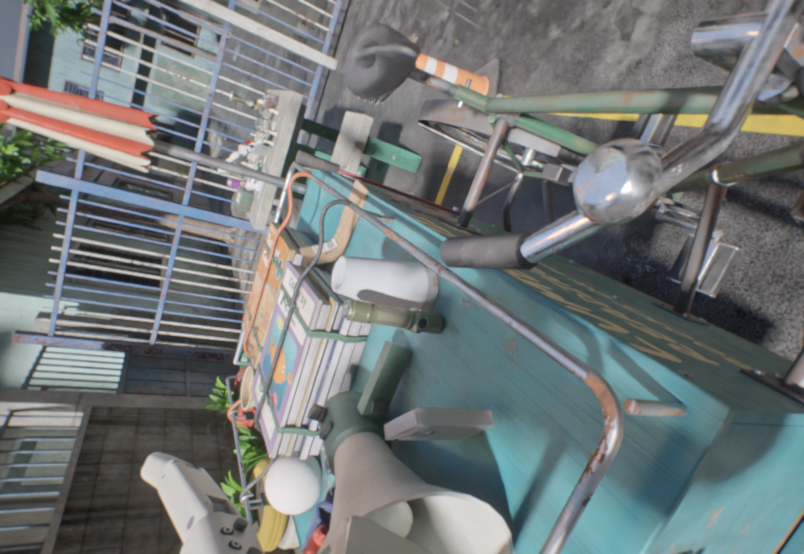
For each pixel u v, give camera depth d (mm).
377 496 372
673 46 1338
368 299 544
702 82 1244
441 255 430
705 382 363
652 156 262
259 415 798
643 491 313
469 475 462
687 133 1253
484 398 464
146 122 948
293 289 764
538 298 426
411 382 583
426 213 923
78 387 3890
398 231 690
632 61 1451
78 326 4671
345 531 167
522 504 399
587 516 345
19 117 849
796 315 975
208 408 3779
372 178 3054
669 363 383
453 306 537
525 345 429
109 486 3027
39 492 2880
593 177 279
